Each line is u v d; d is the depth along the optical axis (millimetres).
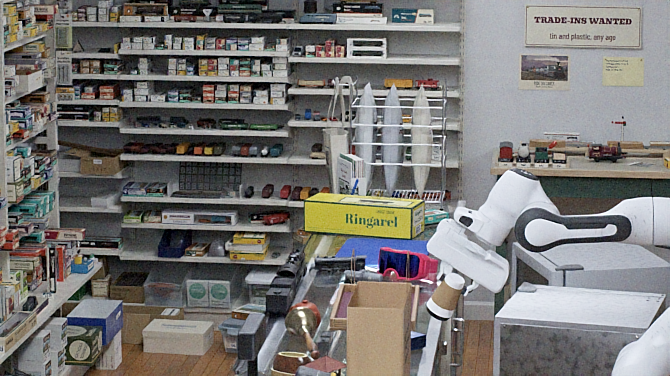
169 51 8538
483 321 8820
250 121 8821
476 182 8745
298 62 8743
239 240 8612
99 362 7955
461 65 8632
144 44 8559
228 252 8777
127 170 8838
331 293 8859
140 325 8422
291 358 4517
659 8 8497
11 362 7373
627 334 5424
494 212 4092
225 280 8976
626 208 4030
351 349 4327
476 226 4103
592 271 6165
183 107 8577
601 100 8605
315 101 8766
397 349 4314
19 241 7893
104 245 8709
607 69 8574
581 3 8536
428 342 4928
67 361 7572
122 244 8786
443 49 8650
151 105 8594
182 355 8202
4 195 7249
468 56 8643
